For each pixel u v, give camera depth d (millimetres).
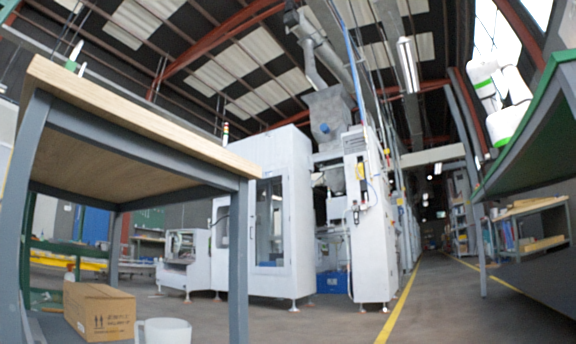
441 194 18998
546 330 559
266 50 7114
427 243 18470
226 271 2574
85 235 4771
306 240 2452
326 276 3102
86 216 4903
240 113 9841
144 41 5842
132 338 674
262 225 3006
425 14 5192
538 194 2768
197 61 7048
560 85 333
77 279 1323
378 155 2372
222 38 5641
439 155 6734
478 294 1654
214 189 724
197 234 2666
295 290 2114
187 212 7667
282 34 6620
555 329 517
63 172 635
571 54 284
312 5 2580
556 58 311
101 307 616
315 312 2023
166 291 2897
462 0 3985
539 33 1793
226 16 5815
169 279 2539
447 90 7095
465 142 6422
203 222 8158
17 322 166
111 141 378
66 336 504
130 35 5649
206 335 1345
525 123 577
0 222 189
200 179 558
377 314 1744
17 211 217
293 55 7410
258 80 8245
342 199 5997
